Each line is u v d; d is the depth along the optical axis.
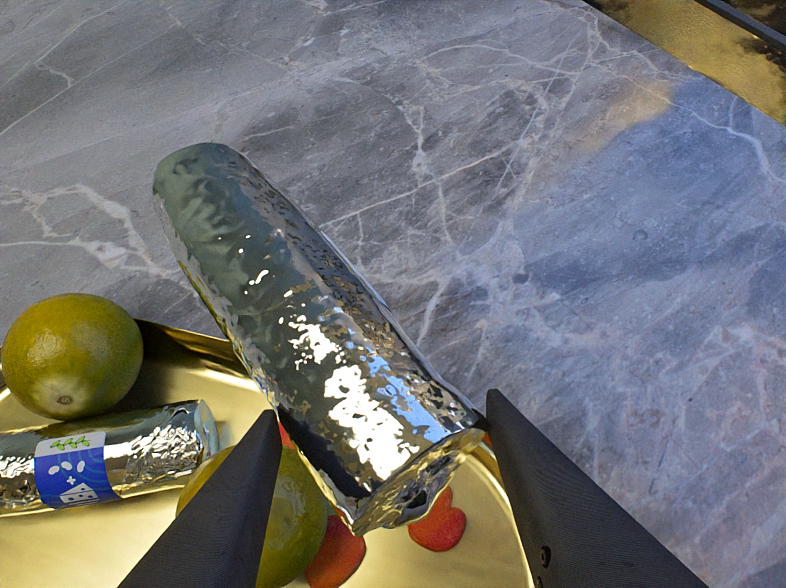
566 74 0.506
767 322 0.375
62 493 0.293
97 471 0.292
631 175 0.443
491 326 0.380
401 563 0.306
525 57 0.519
